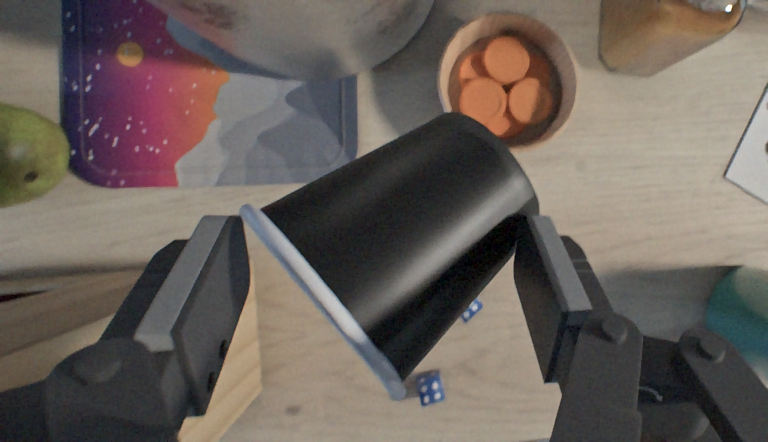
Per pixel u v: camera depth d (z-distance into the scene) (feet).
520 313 1.150
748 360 1.066
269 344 1.043
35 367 0.472
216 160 1.012
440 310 0.381
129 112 0.980
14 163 0.818
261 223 0.335
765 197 1.265
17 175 0.827
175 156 0.997
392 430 1.095
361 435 1.082
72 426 0.207
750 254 1.267
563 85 1.114
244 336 0.967
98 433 0.206
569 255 0.398
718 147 1.246
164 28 0.991
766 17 1.271
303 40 0.763
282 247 0.323
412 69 1.097
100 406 0.216
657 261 1.216
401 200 0.371
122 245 0.987
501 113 1.079
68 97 0.958
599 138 1.184
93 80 0.967
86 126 0.965
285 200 0.373
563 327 0.331
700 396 0.286
